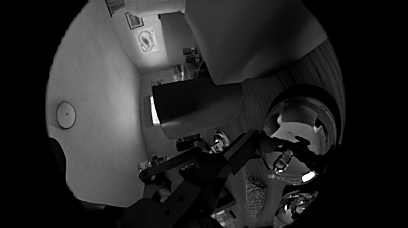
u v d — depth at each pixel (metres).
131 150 1.620
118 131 1.359
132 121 2.081
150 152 2.378
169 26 0.331
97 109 0.861
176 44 0.486
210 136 0.314
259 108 0.085
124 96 1.855
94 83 0.793
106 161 0.745
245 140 0.050
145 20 1.235
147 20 1.259
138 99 2.770
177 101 0.087
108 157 0.830
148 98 2.893
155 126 2.679
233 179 0.166
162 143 2.543
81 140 0.404
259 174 0.083
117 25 0.936
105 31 0.721
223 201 0.172
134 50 1.968
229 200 0.169
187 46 0.531
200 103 0.093
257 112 0.089
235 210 0.142
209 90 0.094
